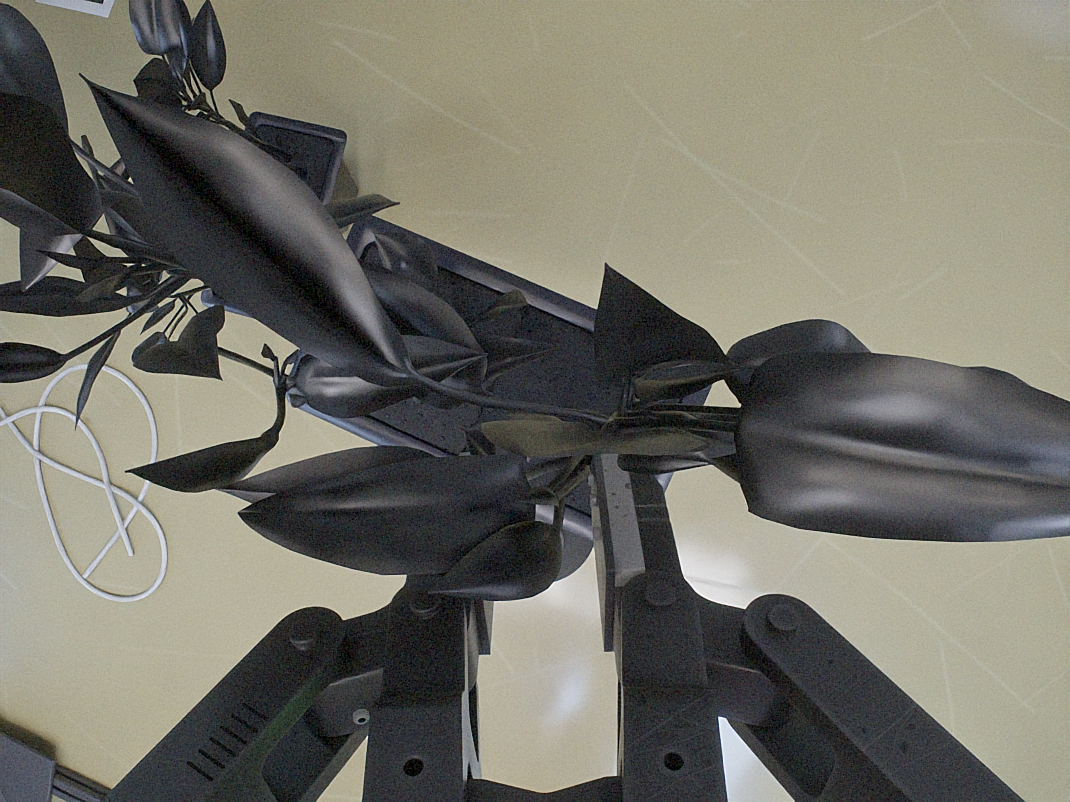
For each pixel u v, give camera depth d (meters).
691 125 0.527
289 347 0.540
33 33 0.130
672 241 0.531
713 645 0.104
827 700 0.089
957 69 0.521
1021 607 0.538
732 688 0.103
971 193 0.525
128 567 0.550
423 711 0.085
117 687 0.556
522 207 0.532
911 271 0.528
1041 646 0.539
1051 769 0.544
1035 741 0.543
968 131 0.523
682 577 0.116
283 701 0.092
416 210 0.534
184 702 0.555
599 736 0.549
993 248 0.526
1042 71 0.519
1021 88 0.520
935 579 0.538
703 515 0.540
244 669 0.096
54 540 0.551
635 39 0.525
